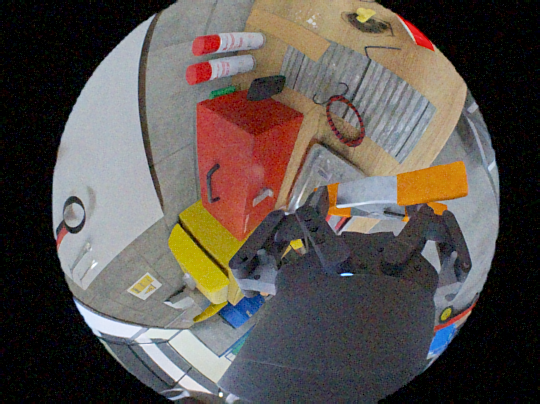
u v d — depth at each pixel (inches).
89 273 16.19
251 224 28.30
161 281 43.92
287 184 27.44
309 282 2.20
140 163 18.66
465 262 2.02
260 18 13.86
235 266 4.00
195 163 29.54
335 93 16.05
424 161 13.70
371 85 13.27
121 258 25.25
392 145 15.28
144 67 11.21
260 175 20.90
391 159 16.18
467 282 36.50
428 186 4.00
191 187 32.62
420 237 3.17
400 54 9.17
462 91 5.79
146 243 30.22
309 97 18.03
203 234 33.42
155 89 14.75
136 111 13.70
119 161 15.53
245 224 26.09
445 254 3.10
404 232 3.37
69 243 10.58
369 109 14.86
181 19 8.87
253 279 3.98
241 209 23.11
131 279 30.85
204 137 20.09
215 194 25.56
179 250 32.19
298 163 24.18
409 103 11.78
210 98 20.43
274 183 25.50
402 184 4.85
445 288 2.25
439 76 7.46
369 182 5.71
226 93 21.37
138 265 31.11
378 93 13.31
